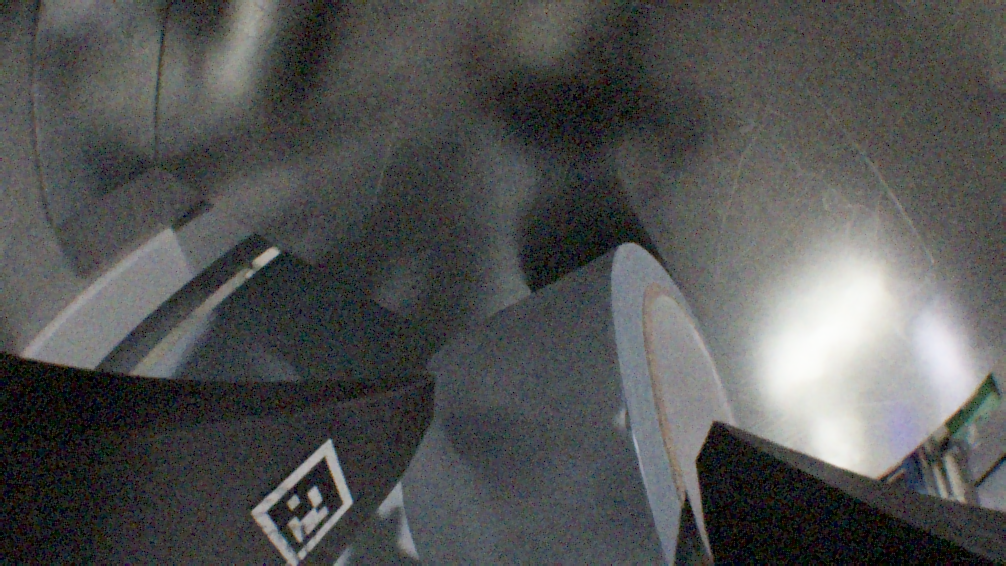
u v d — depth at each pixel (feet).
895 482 4.374
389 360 1.094
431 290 0.473
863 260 0.302
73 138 0.256
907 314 0.308
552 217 0.383
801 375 0.407
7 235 0.182
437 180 0.390
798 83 0.241
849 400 0.407
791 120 0.262
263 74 0.356
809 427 0.454
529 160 0.356
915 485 2.446
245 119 0.396
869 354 0.358
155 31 0.311
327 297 1.161
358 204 0.429
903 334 0.324
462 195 0.393
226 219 0.825
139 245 0.563
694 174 0.321
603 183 0.351
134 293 0.562
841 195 0.279
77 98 0.229
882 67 0.189
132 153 0.406
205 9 0.307
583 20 0.271
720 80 0.267
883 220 0.270
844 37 0.194
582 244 0.391
